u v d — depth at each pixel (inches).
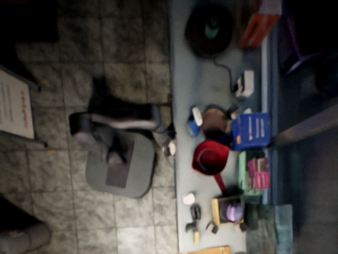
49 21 71.68
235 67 61.03
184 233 64.58
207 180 63.56
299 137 51.45
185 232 64.57
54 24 75.39
